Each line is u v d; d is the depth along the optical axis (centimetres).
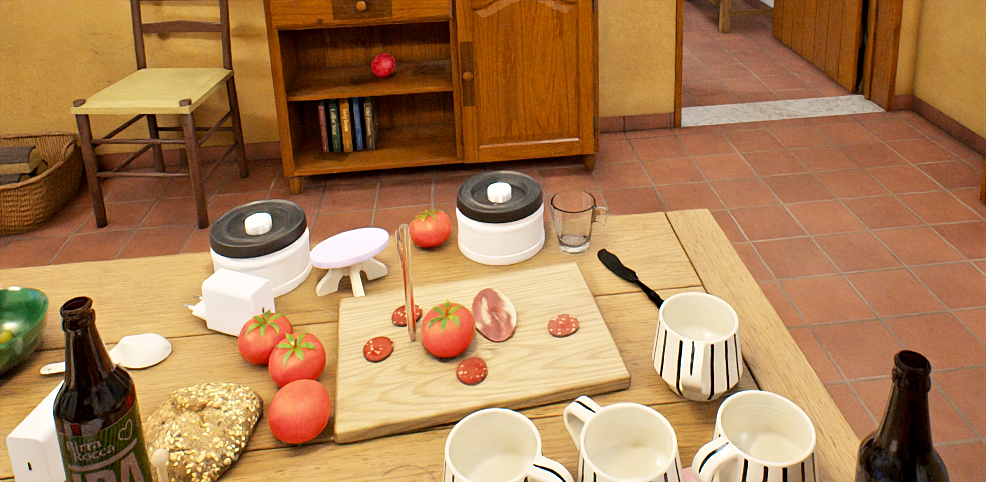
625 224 109.0
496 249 99.7
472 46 264.6
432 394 76.2
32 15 282.5
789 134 313.0
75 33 285.8
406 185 280.8
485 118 272.0
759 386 78.5
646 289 93.2
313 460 71.1
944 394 175.6
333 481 68.8
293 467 70.4
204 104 298.0
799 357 82.1
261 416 76.5
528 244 101.1
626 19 309.0
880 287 214.3
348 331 85.8
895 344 192.0
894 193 264.4
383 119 304.8
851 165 285.3
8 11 281.1
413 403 75.1
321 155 282.7
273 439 73.6
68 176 271.1
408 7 258.7
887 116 327.5
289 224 97.3
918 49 326.5
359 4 253.5
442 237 102.9
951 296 209.6
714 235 105.5
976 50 289.9
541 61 268.9
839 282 217.1
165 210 268.4
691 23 472.1
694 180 277.8
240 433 71.6
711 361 74.4
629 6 307.8
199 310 89.4
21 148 266.1
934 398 174.5
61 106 291.9
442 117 307.4
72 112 247.5
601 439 67.3
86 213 268.1
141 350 83.7
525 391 76.2
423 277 98.2
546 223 109.9
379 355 81.3
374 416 73.6
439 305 83.3
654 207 260.2
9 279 100.6
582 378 77.7
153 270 101.5
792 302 209.2
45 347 87.4
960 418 168.7
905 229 242.4
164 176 252.5
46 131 293.6
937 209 253.4
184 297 95.7
